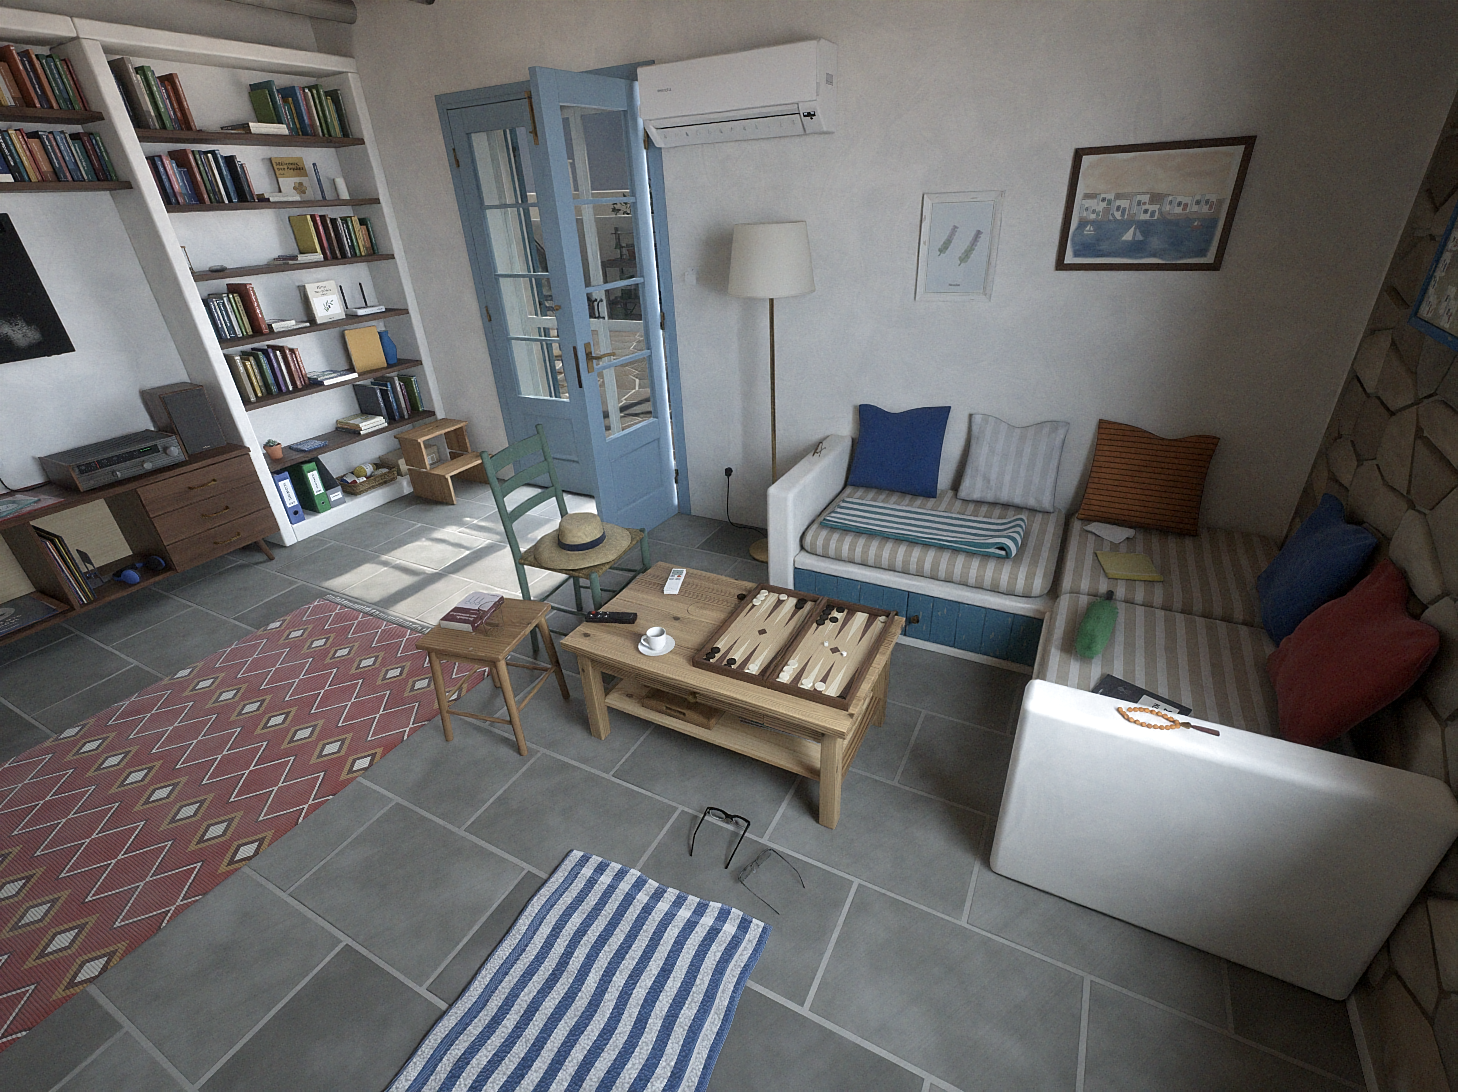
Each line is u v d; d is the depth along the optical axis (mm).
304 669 2772
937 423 2958
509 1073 1441
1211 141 2178
